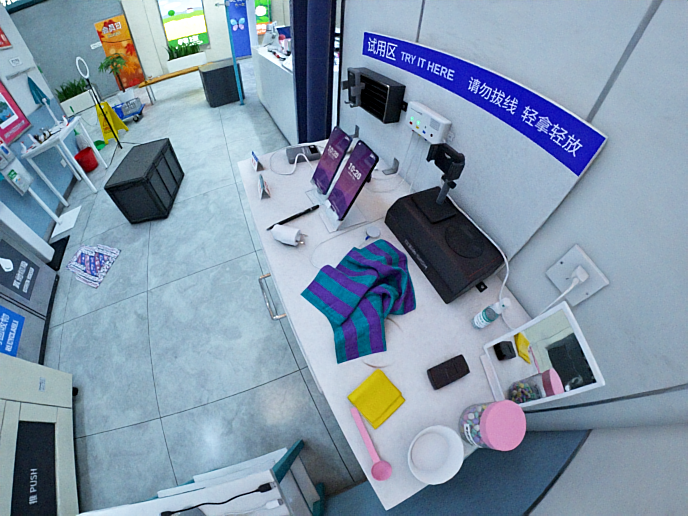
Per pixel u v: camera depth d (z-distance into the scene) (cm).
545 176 30.5
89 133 295.7
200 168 209.0
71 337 100.3
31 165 126.1
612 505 13.0
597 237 26.1
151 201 152.0
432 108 47.4
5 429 35.3
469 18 30.7
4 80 92.0
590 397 29.2
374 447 28.7
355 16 57.3
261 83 262.9
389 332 40.4
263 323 123.3
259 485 31.7
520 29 24.5
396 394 33.4
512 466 36.4
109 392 87.1
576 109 23.1
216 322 121.2
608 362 26.0
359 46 62.7
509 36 26.6
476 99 36.7
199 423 87.7
